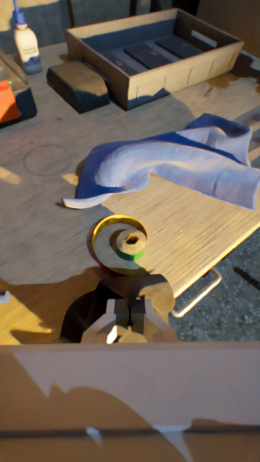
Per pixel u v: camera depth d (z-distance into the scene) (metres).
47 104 0.411
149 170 0.323
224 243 0.291
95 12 0.604
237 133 0.363
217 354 0.109
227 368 0.102
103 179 0.277
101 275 0.257
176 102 0.448
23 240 0.271
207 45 0.536
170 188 0.332
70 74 0.401
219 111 0.445
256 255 1.279
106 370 0.101
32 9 0.524
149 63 0.484
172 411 0.086
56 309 0.234
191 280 0.263
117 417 0.084
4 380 0.096
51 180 0.321
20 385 0.094
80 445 0.078
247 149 0.368
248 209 0.324
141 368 0.102
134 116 0.414
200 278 1.182
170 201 0.319
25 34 0.405
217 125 0.406
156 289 0.179
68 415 0.084
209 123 0.412
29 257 0.261
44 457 0.075
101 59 0.396
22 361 0.105
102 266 0.253
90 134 0.379
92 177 0.281
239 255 1.270
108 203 0.309
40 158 0.341
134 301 0.155
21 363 0.104
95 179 0.279
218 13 0.664
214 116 0.412
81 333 0.220
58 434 0.081
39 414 0.085
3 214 0.287
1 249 0.263
